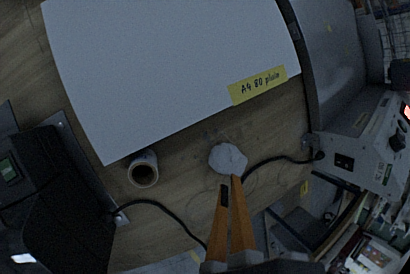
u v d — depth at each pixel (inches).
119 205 7.66
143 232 8.35
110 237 6.31
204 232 9.53
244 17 5.70
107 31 4.54
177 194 8.41
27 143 3.88
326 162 9.18
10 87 4.90
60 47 4.15
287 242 40.14
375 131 5.56
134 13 4.65
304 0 6.88
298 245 36.74
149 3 4.69
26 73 5.12
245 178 9.10
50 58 5.43
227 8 5.44
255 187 9.86
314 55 7.71
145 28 4.88
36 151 4.24
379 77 9.52
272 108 9.04
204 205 9.03
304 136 10.25
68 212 4.59
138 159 5.94
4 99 4.86
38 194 3.59
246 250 2.86
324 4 7.46
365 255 60.80
